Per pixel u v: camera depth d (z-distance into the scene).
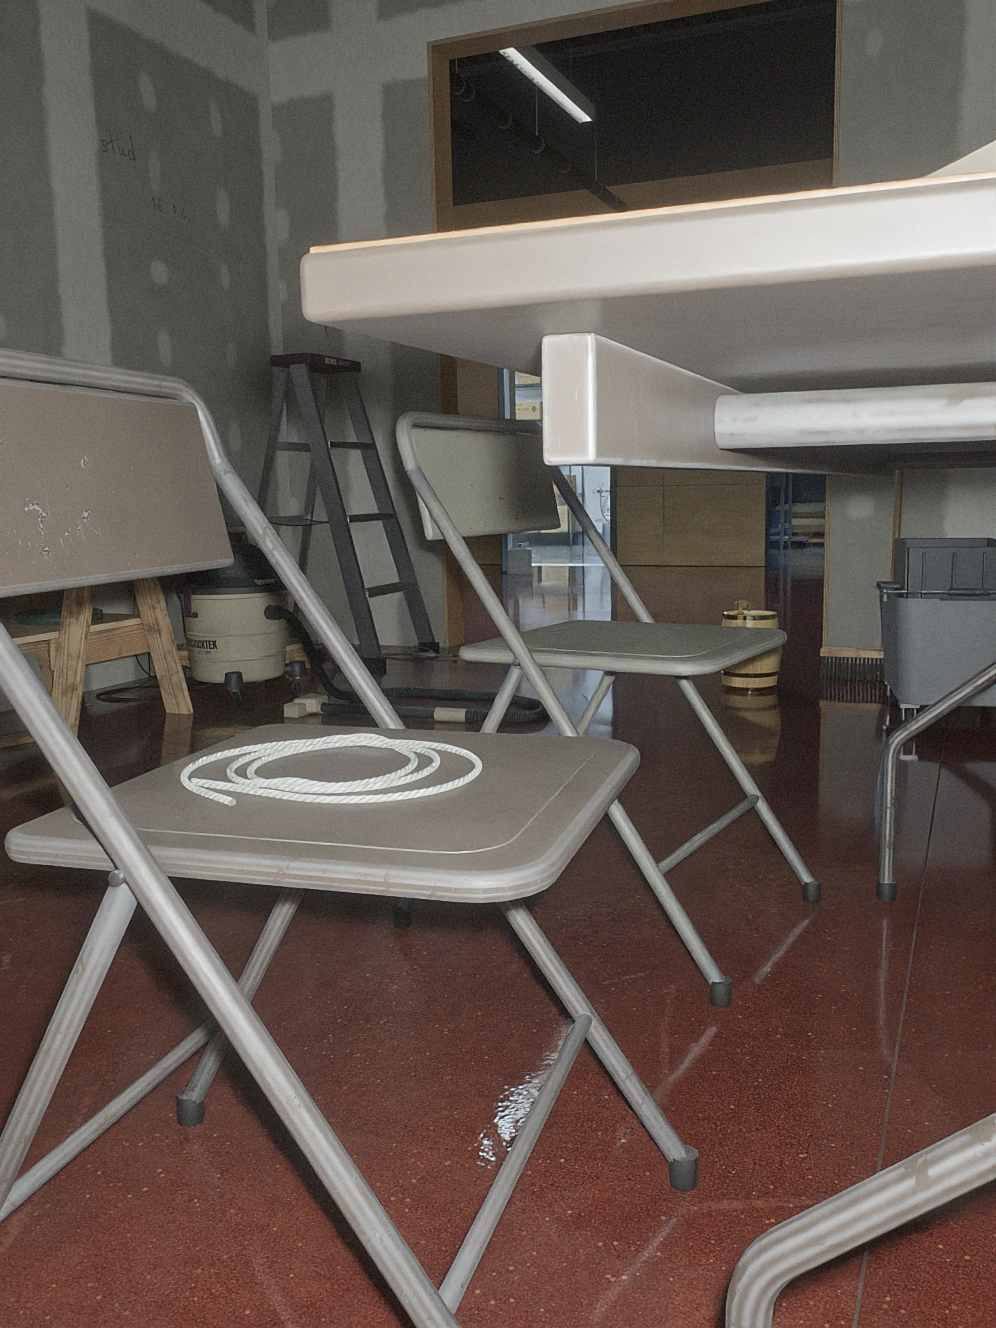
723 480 9.277
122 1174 1.133
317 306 0.321
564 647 1.609
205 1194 1.098
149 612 3.403
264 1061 0.700
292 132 4.805
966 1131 0.546
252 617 3.589
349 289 0.316
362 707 3.406
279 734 1.067
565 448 0.362
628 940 1.691
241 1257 1.006
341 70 4.678
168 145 4.239
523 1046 1.376
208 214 4.470
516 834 0.743
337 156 4.741
